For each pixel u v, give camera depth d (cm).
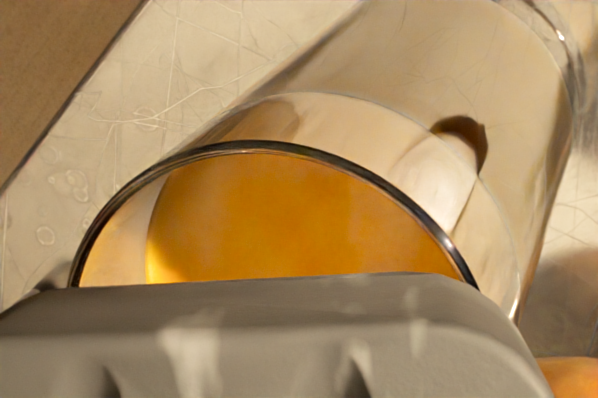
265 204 24.8
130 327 10.3
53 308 11.5
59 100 136.1
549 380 32.0
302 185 24.5
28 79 136.3
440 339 10.0
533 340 36.1
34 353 10.2
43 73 135.7
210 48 35.9
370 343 10.1
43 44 134.8
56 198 38.3
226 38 35.7
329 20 34.9
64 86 135.5
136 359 10.1
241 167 24.7
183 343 10.1
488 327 10.3
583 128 34.2
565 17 33.5
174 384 10.1
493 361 10.0
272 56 35.6
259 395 10.1
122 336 10.2
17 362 10.2
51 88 135.9
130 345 10.1
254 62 35.7
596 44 33.5
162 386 10.2
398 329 10.1
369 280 12.2
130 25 36.3
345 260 24.7
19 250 39.0
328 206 24.5
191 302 11.4
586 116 34.1
